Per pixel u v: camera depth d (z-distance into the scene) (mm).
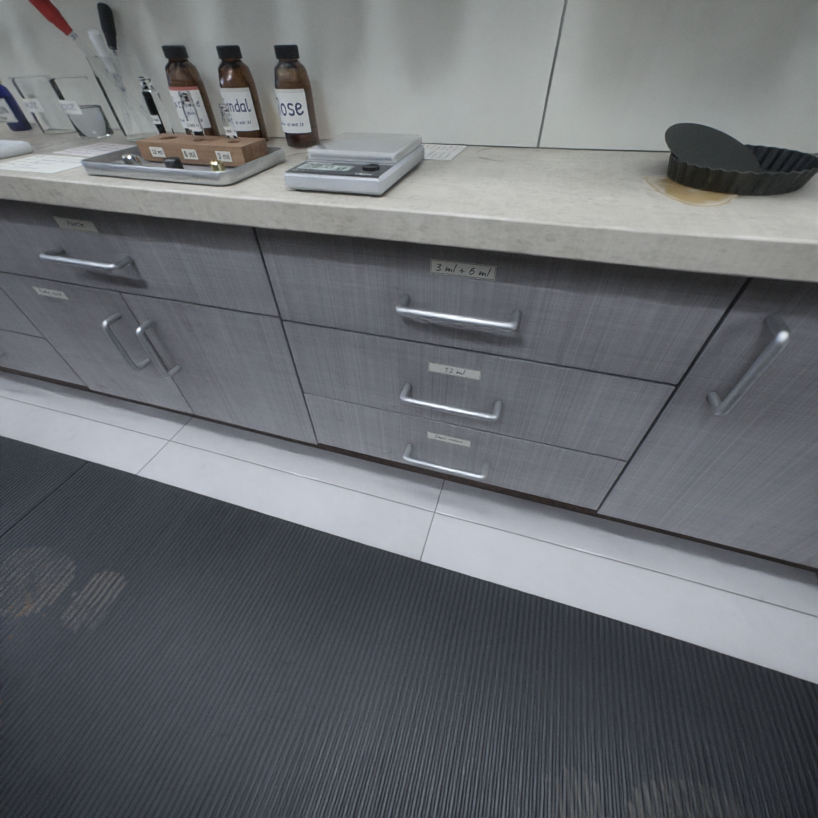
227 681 512
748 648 532
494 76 463
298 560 627
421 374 519
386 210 342
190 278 525
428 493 718
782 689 497
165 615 572
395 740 466
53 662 535
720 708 484
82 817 430
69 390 952
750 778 441
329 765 452
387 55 480
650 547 634
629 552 629
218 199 386
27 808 436
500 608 569
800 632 545
